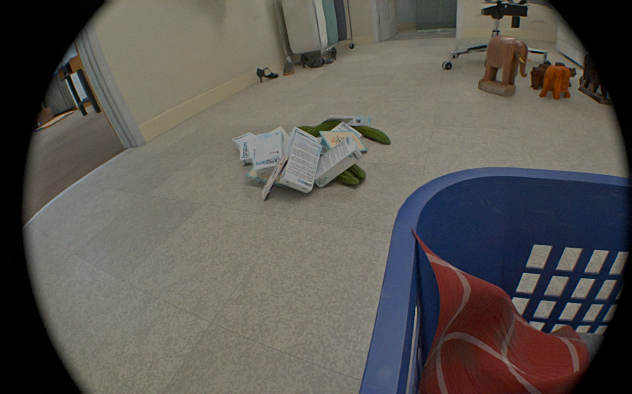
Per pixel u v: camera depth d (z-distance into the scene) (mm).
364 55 2522
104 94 1212
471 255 287
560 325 362
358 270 516
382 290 168
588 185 215
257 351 418
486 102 1114
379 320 152
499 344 213
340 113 1250
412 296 171
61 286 600
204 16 1636
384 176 765
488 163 737
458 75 1519
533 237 260
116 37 1161
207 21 1667
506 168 249
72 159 1532
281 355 408
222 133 1296
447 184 244
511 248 275
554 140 788
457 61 1833
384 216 629
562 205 234
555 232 249
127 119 1304
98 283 592
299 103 1492
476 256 288
